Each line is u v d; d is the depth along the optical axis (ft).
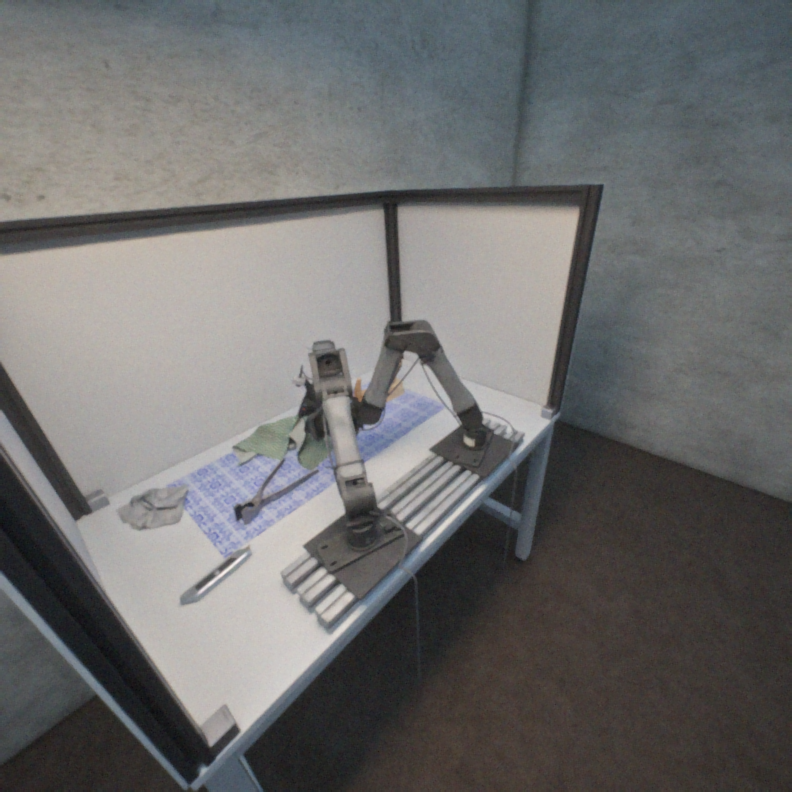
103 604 1.211
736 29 4.754
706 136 5.294
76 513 3.205
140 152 3.142
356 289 4.872
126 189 3.150
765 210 5.183
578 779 3.544
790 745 3.680
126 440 3.436
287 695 2.107
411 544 2.681
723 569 5.300
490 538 5.933
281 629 2.361
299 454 3.851
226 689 2.092
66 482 3.084
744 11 4.659
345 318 4.885
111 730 4.034
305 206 3.875
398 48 4.580
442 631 4.754
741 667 4.265
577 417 8.285
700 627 4.652
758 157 5.041
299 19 3.698
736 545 5.621
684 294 6.154
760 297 5.553
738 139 5.100
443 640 4.661
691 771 3.555
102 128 2.934
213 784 1.927
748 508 6.207
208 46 3.252
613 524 6.055
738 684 4.128
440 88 5.241
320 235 4.250
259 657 2.226
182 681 2.136
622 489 6.703
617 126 5.911
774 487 6.332
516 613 4.905
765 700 3.995
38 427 2.847
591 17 5.630
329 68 4.055
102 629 1.234
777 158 4.932
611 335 7.156
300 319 4.394
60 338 2.884
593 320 7.274
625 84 5.660
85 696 4.240
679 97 5.327
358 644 4.667
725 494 6.491
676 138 5.509
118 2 2.791
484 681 4.264
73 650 1.187
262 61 3.580
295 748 3.834
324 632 2.333
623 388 7.382
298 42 3.755
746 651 4.402
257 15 3.439
